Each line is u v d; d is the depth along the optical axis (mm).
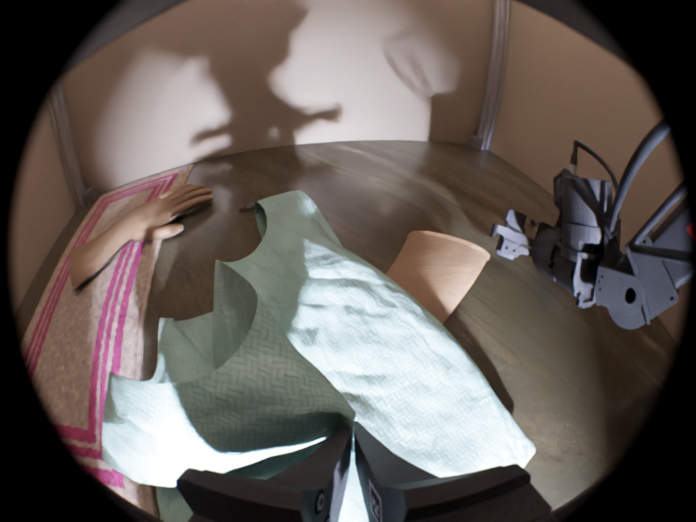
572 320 239
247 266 221
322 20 393
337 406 89
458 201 433
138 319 204
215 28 320
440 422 117
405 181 471
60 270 220
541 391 175
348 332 172
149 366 173
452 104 639
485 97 637
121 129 367
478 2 384
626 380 146
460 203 428
